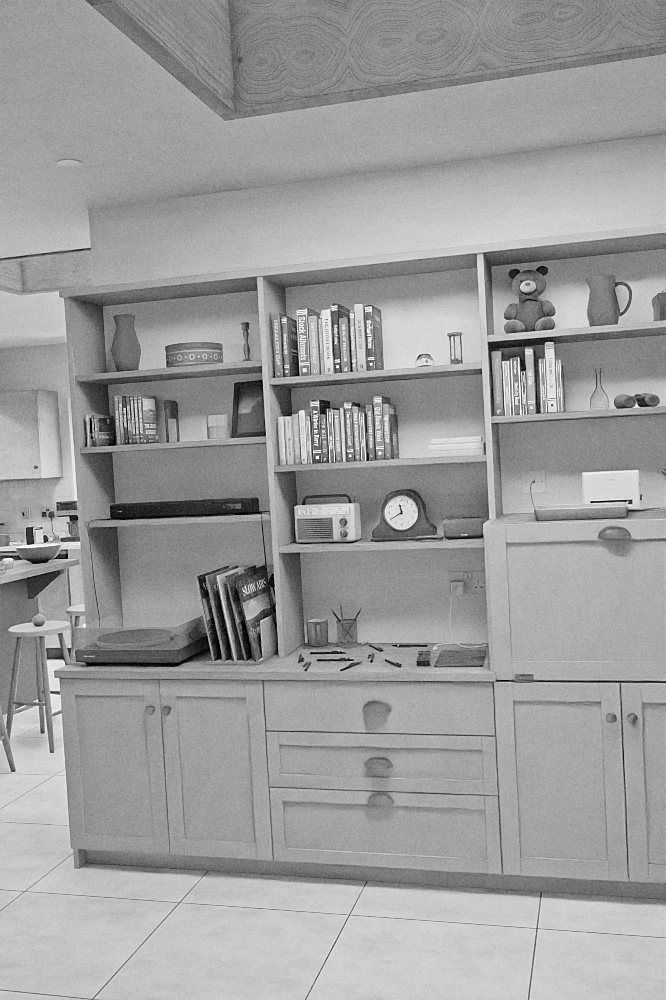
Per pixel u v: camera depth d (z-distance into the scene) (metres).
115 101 2.846
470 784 3.243
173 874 3.572
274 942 3.030
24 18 2.294
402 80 2.817
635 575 3.076
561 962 2.822
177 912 3.268
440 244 3.652
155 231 3.944
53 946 3.081
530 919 3.087
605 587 3.102
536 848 3.206
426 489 3.718
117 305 4.006
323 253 3.770
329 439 3.567
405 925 3.093
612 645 3.106
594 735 3.137
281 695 3.398
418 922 3.107
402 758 3.306
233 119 3.010
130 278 3.985
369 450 3.531
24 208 3.948
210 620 3.578
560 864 3.181
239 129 3.146
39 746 5.329
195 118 3.023
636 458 3.514
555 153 3.526
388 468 3.752
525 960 2.843
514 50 2.732
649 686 3.077
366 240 3.723
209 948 3.015
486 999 2.654
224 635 3.575
